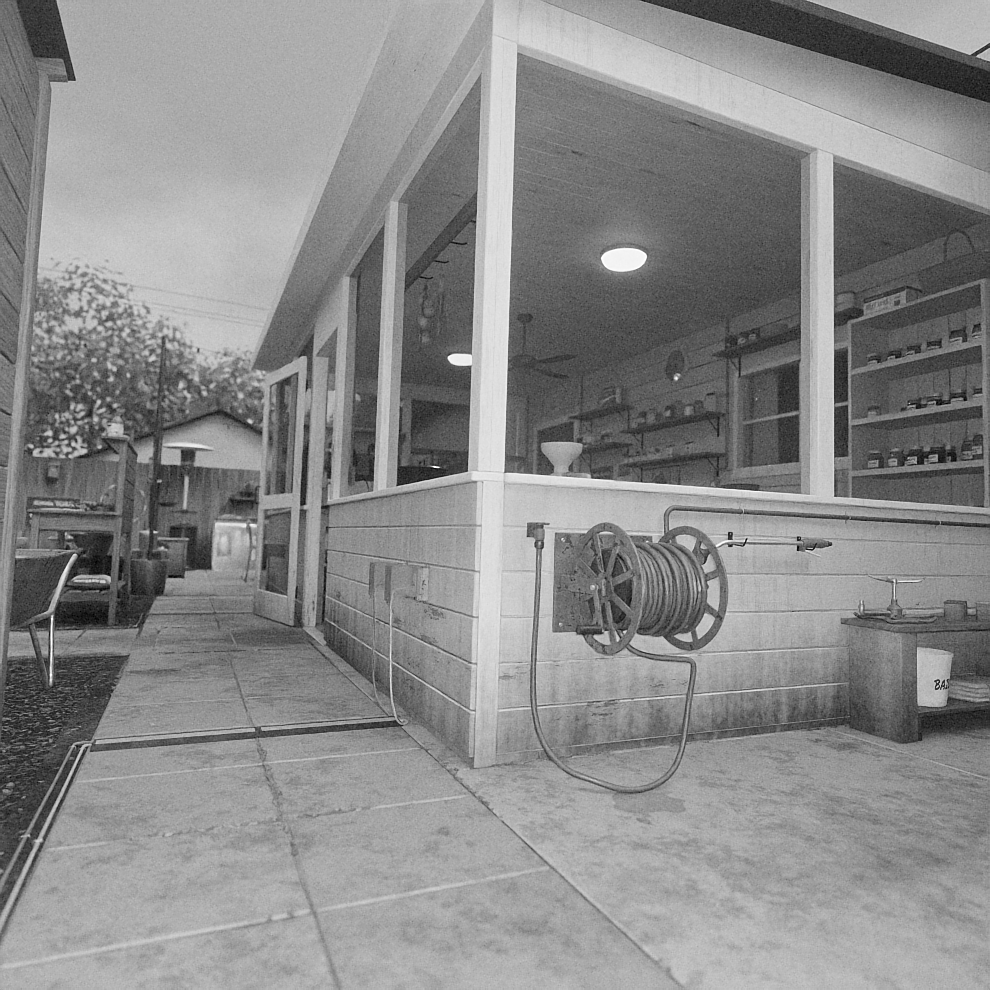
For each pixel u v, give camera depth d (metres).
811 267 2.833
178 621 5.229
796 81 2.806
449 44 2.543
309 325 5.616
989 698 2.742
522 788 1.941
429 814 1.740
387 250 3.374
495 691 2.140
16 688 2.945
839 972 1.142
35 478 11.403
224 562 12.005
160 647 4.065
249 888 1.352
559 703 2.246
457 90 2.544
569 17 2.375
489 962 1.140
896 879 1.471
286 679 3.284
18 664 3.450
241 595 7.504
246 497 12.719
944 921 1.309
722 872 1.478
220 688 3.057
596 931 1.241
